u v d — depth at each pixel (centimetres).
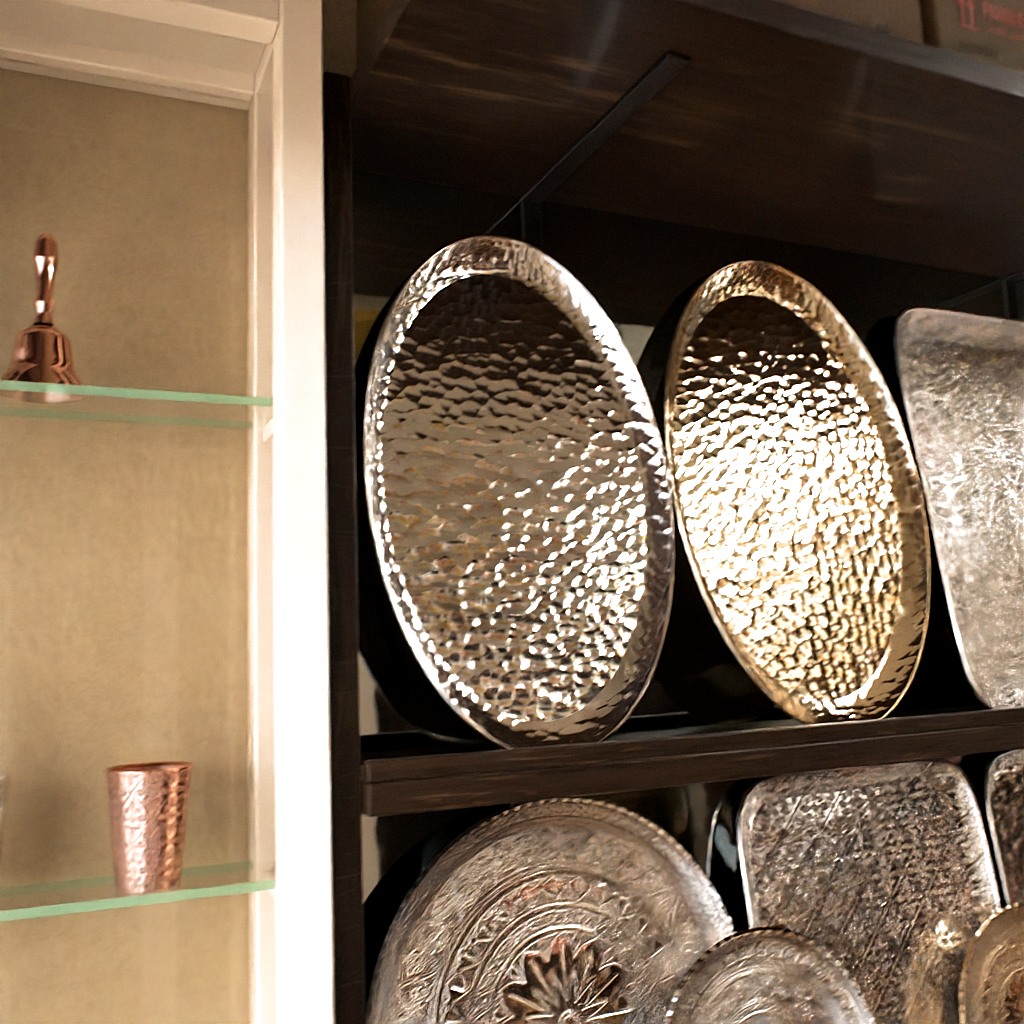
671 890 86.2
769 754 79.5
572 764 72.6
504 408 84.3
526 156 83.2
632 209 94.1
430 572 77.5
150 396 67.1
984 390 109.3
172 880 64.9
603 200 92.0
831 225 99.2
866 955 91.4
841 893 92.3
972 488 104.0
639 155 83.7
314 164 70.4
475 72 70.8
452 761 68.9
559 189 89.5
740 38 67.8
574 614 81.0
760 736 79.4
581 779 72.7
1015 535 104.6
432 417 81.5
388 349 81.1
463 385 83.5
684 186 89.7
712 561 88.2
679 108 76.5
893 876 95.2
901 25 77.2
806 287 100.9
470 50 68.2
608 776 73.6
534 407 85.4
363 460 76.4
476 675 76.4
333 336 71.2
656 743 75.6
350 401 71.0
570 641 80.2
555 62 69.9
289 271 68.6
